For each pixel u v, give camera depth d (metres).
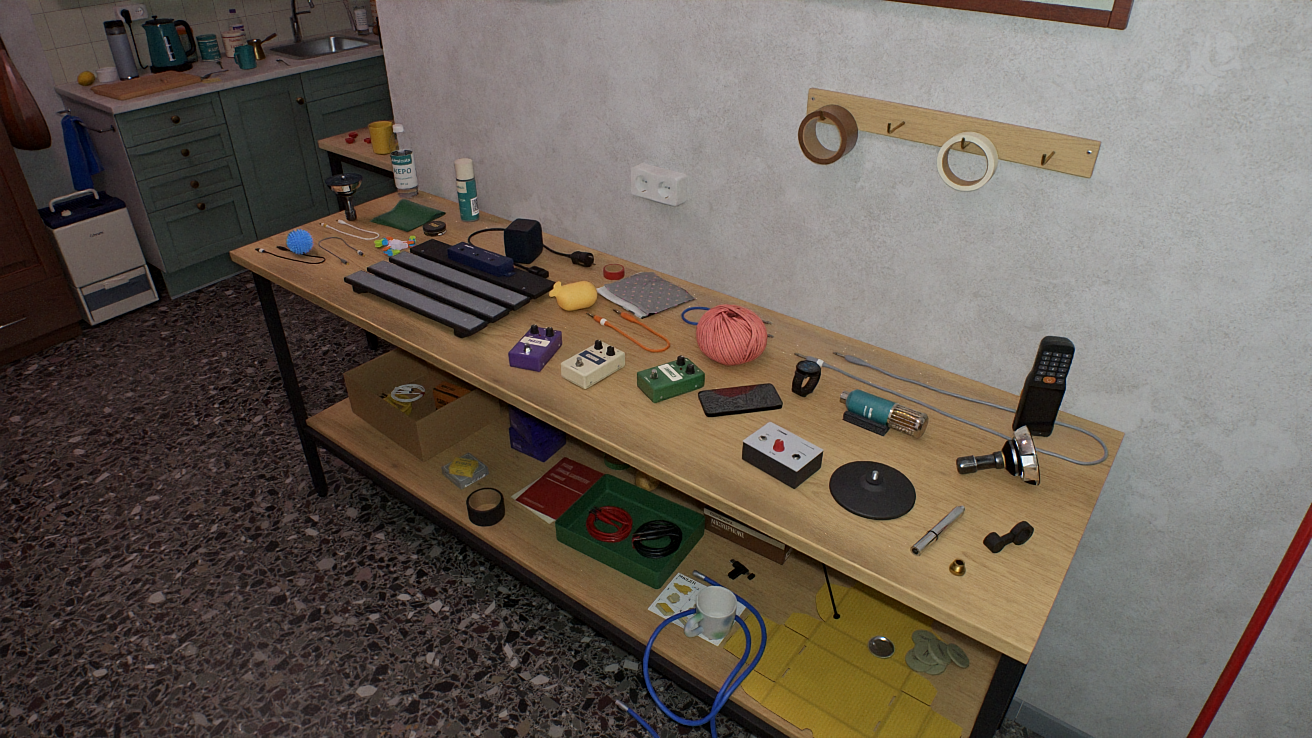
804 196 1.631
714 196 1.771
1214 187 1.183
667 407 1.476
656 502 2.024
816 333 1.702
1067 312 1.402
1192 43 1.123
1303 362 1.205
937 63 1.358
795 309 1.767
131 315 3.510
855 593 1.817
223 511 2.463
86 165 3.396
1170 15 1.125
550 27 1.849
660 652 1.695
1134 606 1.562
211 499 2.508
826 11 1.437
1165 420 1.375
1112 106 1.222
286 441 2.760
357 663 2.003
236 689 1.933
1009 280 1.443
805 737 1.520
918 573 1.136
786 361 1.609
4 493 2.517
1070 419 1.446
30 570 2.243
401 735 1.838
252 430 2.811
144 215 3.400
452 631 2.091
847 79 1.469
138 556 2.298
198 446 2.733
